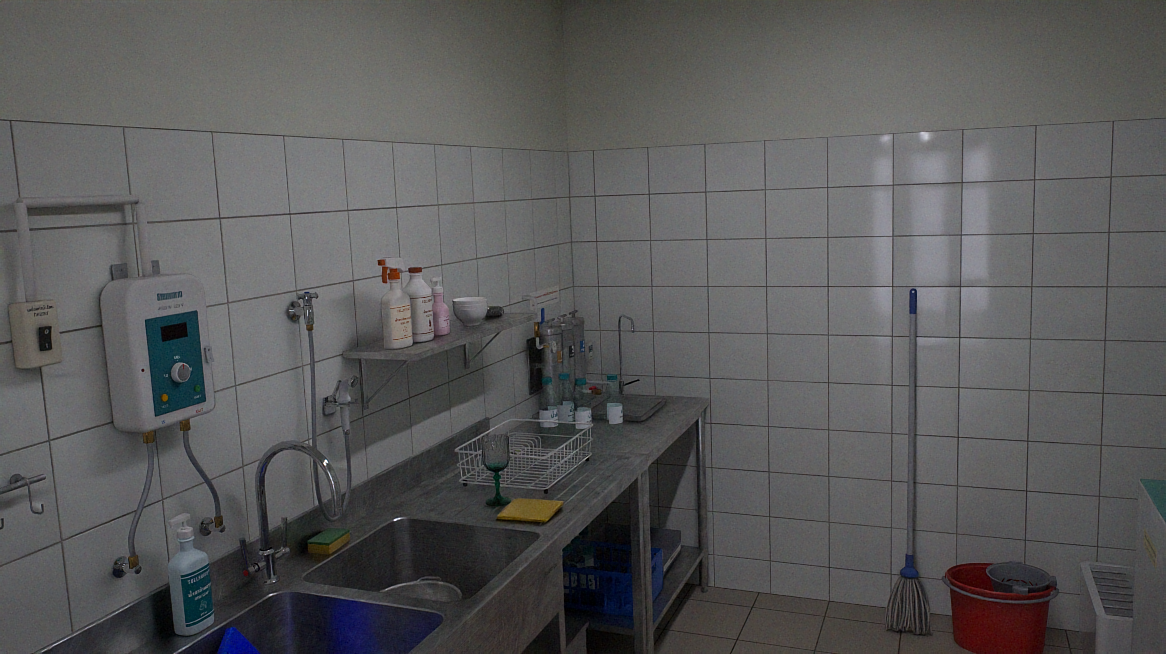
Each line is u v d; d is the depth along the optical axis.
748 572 4.100
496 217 3.497
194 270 2.109
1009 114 3.468
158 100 2.007
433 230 3.075
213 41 2.153
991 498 3.684
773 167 3.812
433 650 1.897
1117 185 3.373
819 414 3.887
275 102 2.352
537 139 3.830
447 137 3.151
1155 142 3.311
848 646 3.591
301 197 2.451
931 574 3.812
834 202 3.744
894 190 3.654
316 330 2.516
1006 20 3.428
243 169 2.250
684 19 3.859
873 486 3.847
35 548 1.751
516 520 2.640
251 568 2.201
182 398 1.963
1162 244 3.348
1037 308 3.527
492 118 3.455
